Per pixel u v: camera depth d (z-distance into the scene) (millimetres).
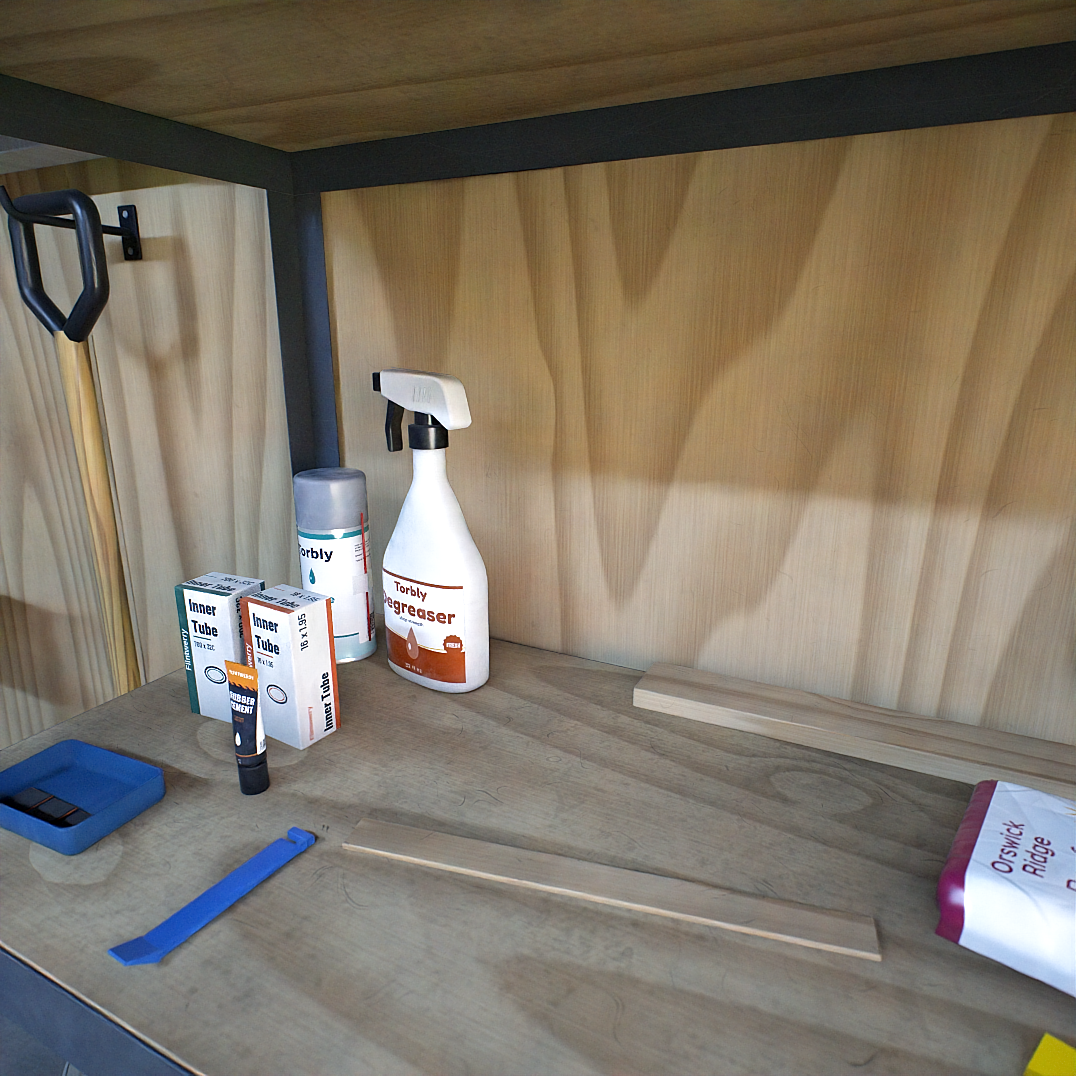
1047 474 505
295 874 424
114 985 353
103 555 869
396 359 732
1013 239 483
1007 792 441
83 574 1081
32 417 1045
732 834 458
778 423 579
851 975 358
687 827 464
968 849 395
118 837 455
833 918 387
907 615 569
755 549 611
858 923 384
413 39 436
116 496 998
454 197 661
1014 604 533
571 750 548
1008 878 370
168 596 998
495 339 676
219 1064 315
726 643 643
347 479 652
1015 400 503
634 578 669
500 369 681
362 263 723
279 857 430
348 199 713
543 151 603
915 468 542
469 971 360
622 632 688
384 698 625
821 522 582
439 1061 316
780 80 508
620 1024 333
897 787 504
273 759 537
